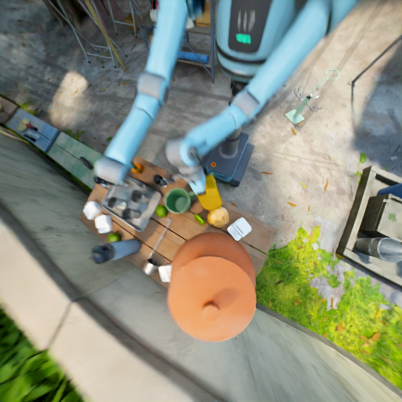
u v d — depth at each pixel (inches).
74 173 47.07
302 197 52.32
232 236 23.79
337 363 30.54
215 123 14.37
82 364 12.72
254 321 33.81
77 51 91.33
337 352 36.44
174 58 14.77
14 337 46.87
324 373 24.76
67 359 13.01
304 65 62.67
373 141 51.71
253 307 10.97
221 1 12.38
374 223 40.40
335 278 45.60
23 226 19.69
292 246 49.93
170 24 12.37
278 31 12.68
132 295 22.11
